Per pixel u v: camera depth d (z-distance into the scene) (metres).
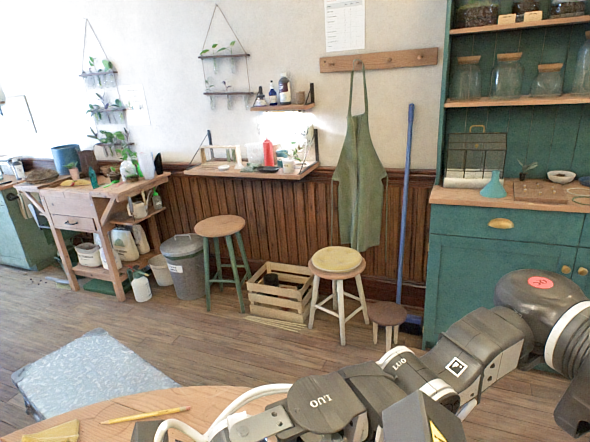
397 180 2.236
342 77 2.156
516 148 1.908
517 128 1.874
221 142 2.635
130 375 1.650
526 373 1.940
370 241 2.390
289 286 2.753
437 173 1.929
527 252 1.714
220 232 2.387
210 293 2.872
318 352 2.198
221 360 2.199
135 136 2.918
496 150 1.755
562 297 0.483
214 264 3.070
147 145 2.905
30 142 3.428
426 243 2.316
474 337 0.474
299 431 0.348
